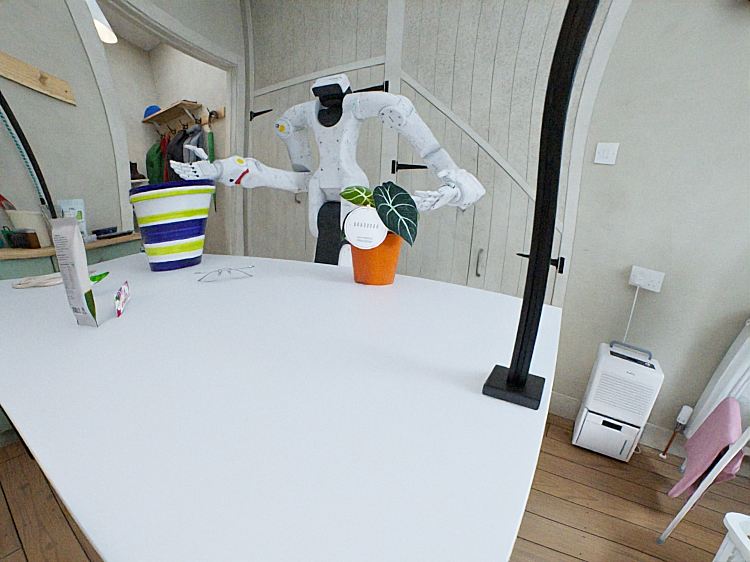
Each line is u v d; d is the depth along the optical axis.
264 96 1.982
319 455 0.264
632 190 1.166
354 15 1.476
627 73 1.050
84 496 0.199
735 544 0.736
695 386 1.273
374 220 0.682
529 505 1.191
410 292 0.720
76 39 1.320
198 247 0.986
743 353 1.081
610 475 1.306
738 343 1.095
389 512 0.217
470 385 0.371
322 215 1.276
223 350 0.430
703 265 1.119
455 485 0.239
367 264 0.735
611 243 1.302
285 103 1.924
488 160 1.475
